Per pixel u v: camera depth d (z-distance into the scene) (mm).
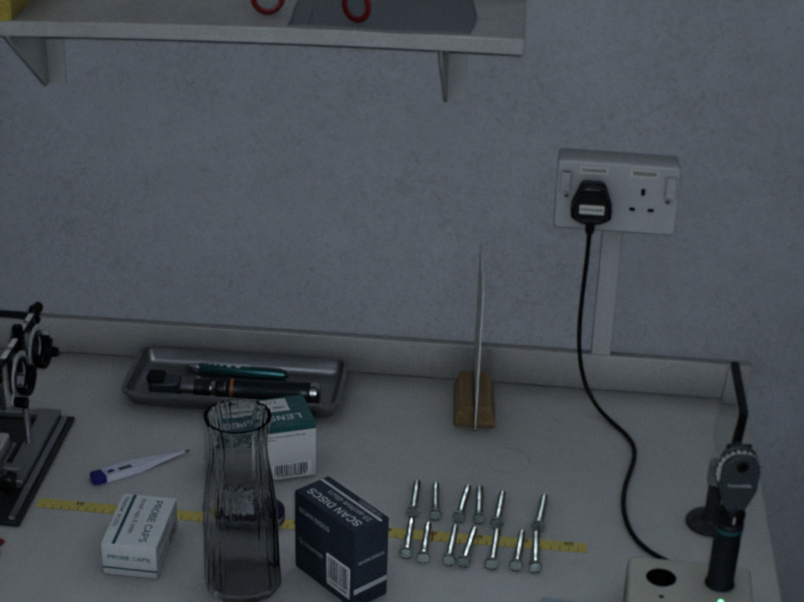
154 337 2061
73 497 1797
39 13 1728
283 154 1919
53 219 2014
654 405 1961
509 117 1848
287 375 2010
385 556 1609
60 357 2083
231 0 1757
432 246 1949
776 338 1935
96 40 1880
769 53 1753
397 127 1877
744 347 1948
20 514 1759
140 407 1969
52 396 1995
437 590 1640
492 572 1666
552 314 1970
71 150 1960
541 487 1805
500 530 1722
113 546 1650
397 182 1914
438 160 1890
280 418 1797
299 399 1833
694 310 1934
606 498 1783
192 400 1951
